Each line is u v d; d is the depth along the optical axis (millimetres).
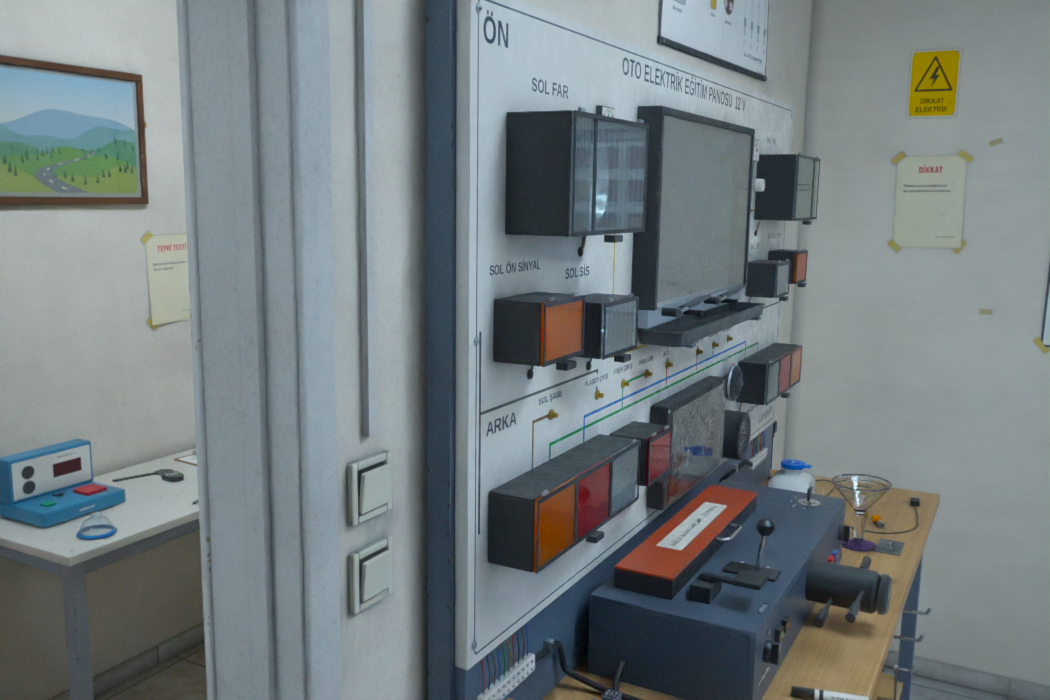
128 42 2966
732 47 2414
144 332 3122
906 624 2792
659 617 1613
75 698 2425
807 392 3354
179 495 2823
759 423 2743
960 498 3160
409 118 1238
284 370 1095
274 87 1044
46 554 2378
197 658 3343
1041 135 2902
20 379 2752
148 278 3112
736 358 2462
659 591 1661
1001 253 3000
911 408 3194
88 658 2428
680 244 1984
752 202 2458
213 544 1195
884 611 1816
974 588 3179
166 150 3132
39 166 2735
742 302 2299
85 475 2773
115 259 2998
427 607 1388
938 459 3176
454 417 1308
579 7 1642
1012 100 2926
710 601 1638
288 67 1035
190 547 3384
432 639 1368
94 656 3067
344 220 1142
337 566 1170
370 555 1245
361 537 1231
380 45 1171
